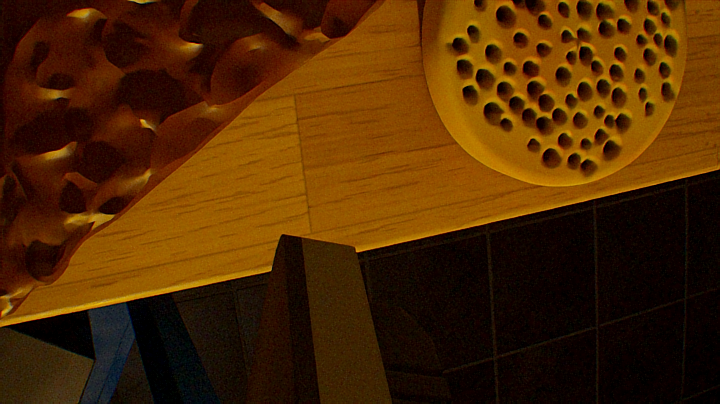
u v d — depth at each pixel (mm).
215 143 241
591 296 1394
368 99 254
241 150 244
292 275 73
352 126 254
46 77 158
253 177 247
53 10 157
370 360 63
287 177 251
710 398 1552
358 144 256
